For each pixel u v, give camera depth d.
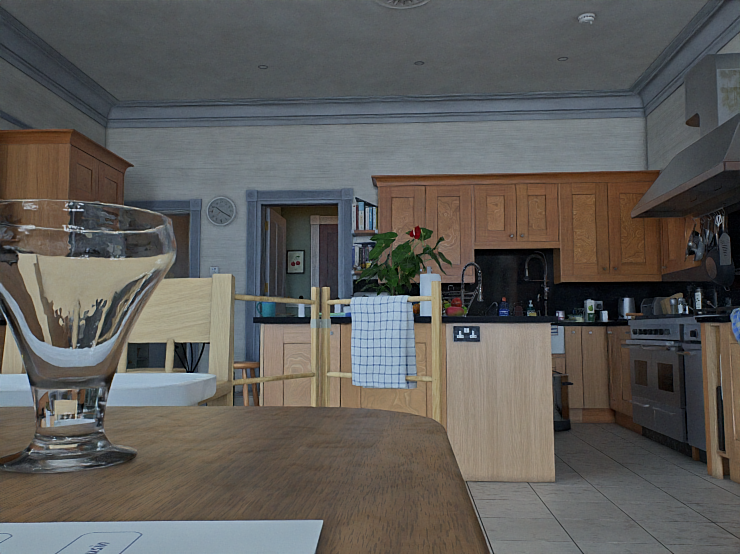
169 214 7.412
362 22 5.319
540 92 6.858
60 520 0.231
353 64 6.144
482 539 0.210
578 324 6.243
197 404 0.895
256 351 7.052
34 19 5.292
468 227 6.687
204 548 0.195
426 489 0.272
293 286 8.805
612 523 2.990
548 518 3.065
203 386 0.785
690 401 4.407
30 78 5.903
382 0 4.927
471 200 6.709
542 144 7.053
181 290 1.191
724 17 5.180
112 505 0.250
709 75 4.909
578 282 6.901
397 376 2.440
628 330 5.626
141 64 6.151
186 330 1.184
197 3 5.018
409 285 4.778
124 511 0.241
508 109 7.068
